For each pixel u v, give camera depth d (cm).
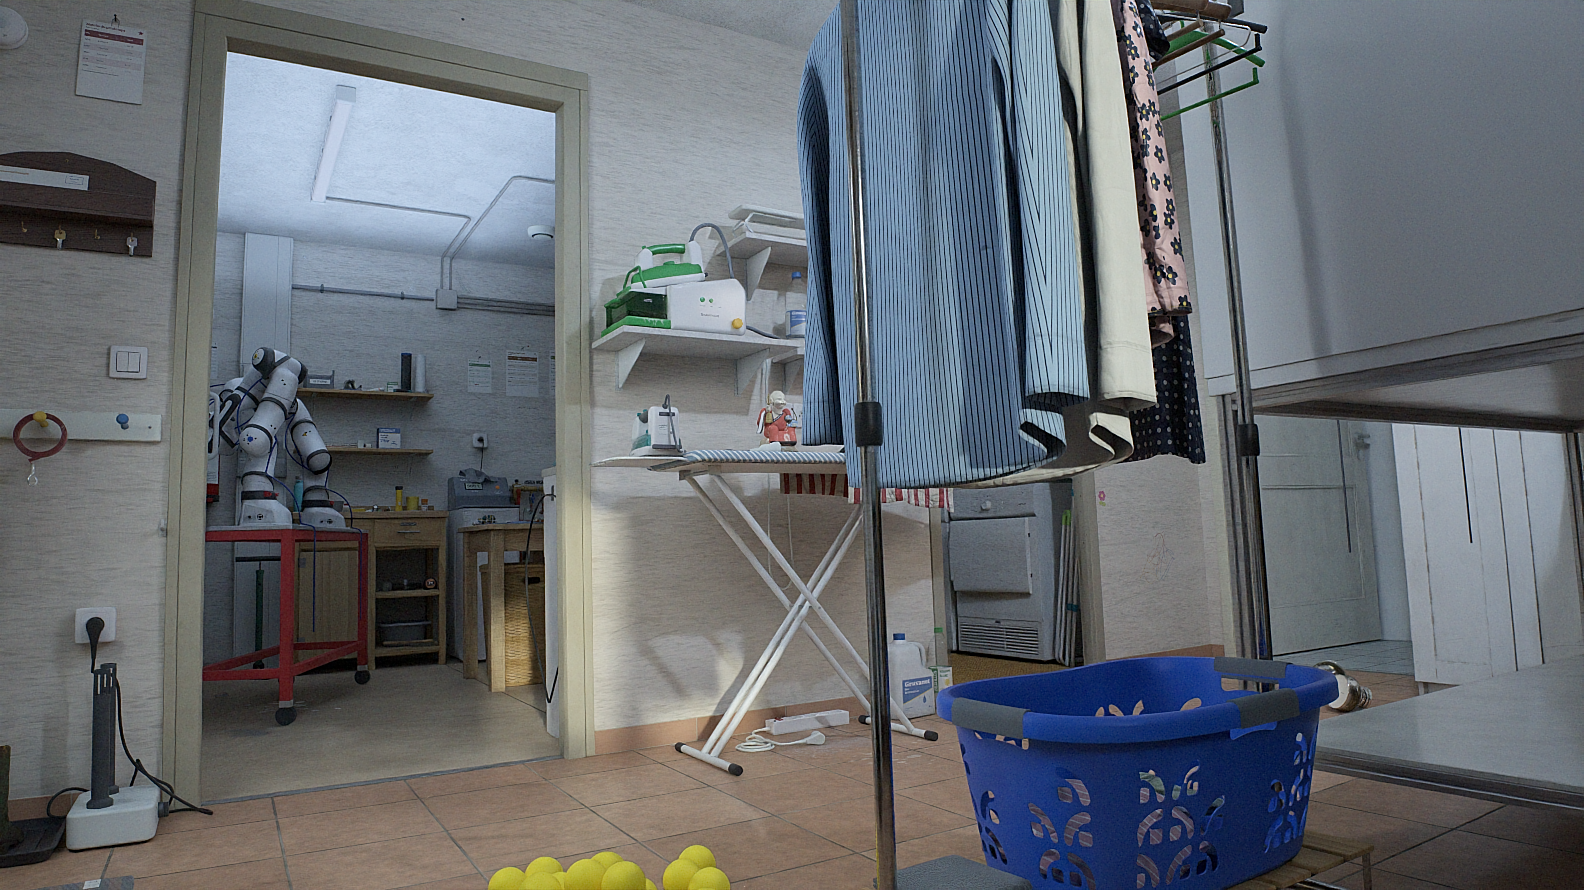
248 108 380.8
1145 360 111.5
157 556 232.5
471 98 382.5
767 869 179.6
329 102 379.6
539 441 607.2
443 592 526.7
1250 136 177.5
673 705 298.9
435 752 293.0
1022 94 105.7
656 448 259.0
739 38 340.5
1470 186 143.7
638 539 299.3
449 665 517.4
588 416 293.9
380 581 549.0
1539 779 134.5
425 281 581.4
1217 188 168.0
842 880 172.3
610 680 289.4
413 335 574.2
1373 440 486.6
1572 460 261.4
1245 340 163.7
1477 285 142.7
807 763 265.3
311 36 264.1
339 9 269.8
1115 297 110.0
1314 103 166.4
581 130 303.4
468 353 590.2
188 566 235.0
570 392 292.2
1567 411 235.1
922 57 125.7
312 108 384.0
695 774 256.7
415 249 572.2
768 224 328.1
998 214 109.5
